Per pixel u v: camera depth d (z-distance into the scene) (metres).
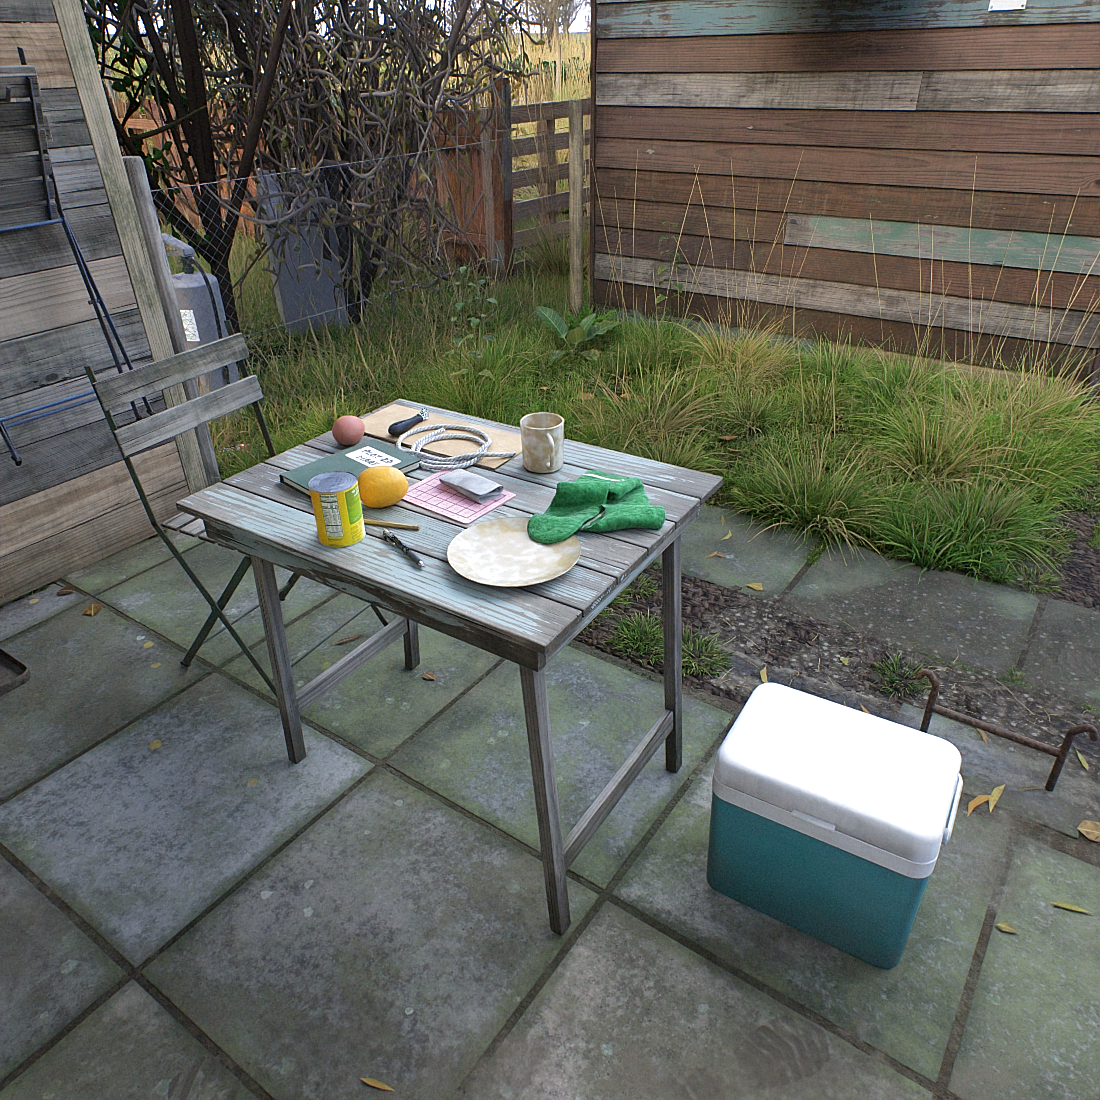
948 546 2.603
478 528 1.377
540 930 1.546
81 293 2.382
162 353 2.626
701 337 4.364
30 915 1.599
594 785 1.842
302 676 2.184
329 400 3.778
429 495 1.507
